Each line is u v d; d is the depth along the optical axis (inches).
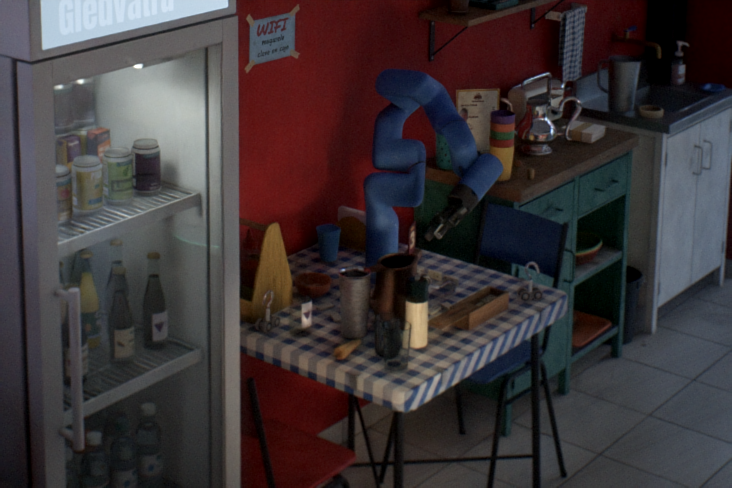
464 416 197.69
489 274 170.40
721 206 237.49
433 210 194.74
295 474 148.59
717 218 236.78
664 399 203.03
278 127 171.69
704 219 232.73
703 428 195.13
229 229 131.13
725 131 234.61
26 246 114.64
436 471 183.75
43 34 111.41
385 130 169.21
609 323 212.64
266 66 168.51
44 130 112.61
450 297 163.84
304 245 178.63
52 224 114.56
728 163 237.43
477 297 160.08
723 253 240.90
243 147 167.30
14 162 114.08
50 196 114.01
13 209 114.97
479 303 160.17
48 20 111.60
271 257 157.30
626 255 212.80
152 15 120.17
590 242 212.08
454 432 193.40
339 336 153.69
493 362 173.79
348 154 183.10
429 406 200.35
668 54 240.73
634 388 206.14
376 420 195.87
